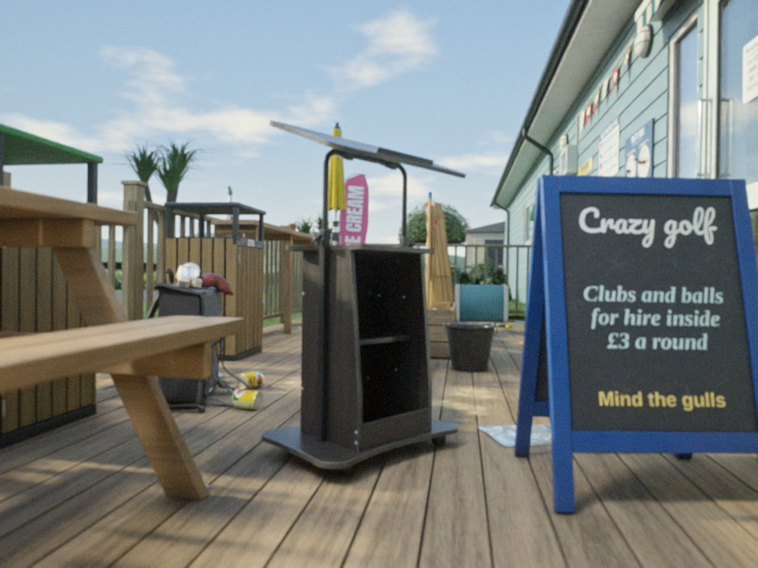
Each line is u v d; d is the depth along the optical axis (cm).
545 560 108.0
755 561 107.9
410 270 180.2
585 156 553.6
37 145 181.4
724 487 147.1
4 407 168.0
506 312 681.5
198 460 162.6
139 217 327.4
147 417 135.5
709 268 142.2
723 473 157.9
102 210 138.8
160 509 128.3
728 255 143.0
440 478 151.8
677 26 315.9
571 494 129.8
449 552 110.8
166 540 113.4
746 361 137.2
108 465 156.5
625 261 142.6
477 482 149.2
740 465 164.9
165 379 217.2
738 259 142.6
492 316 685.2
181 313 222.2
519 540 116.3
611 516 128.9
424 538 116.7
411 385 179.9
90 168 208.8
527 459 171.7
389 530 120.1
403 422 166.4
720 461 168.5
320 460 145.8
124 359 96.1
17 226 135.5
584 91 562.2
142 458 163.2
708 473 157.9
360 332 187.0
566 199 146.1
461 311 690.6
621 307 140.1
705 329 138.9
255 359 356.0
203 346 128.9
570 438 132.5
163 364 130.4
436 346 371.5
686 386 135.9
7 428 170.2
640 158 375.6
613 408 134.8
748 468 162.3
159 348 107.4
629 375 136.5
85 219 133.5
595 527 122.8
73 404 200.0
